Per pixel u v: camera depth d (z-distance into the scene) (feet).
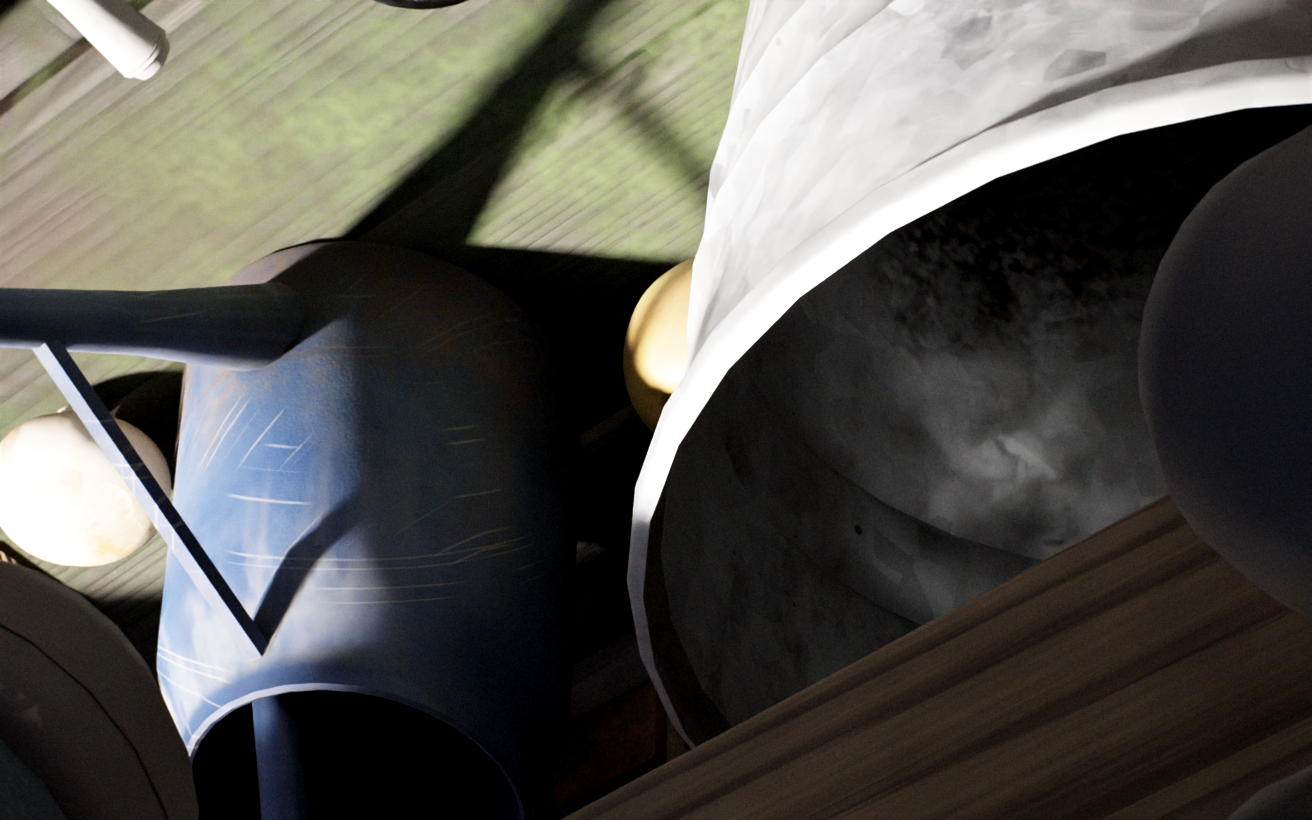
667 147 3.196
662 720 4.350
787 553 2.681
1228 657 1.259
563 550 3.248
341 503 3.054
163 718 0.479
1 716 0.456
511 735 3.074
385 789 3.346
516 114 3.166
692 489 2.512
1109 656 1.303
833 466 2.799
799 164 2.301
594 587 3.657
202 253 3.296
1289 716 1.222
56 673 0.462
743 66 2.590
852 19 2.361
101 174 3.222
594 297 3.341
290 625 2.997
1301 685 1.226
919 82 2.229
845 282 2.902
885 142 2.206
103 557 3.410
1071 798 1.276
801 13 2.443
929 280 2.984
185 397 3.305
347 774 3.348
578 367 3.412
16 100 3.227
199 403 3.233
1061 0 2.205
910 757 1.349
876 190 2.131
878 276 2.941
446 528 3.079
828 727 1.393
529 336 3.327
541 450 3.260
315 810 3.302
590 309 3.353
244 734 3.294
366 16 3.082
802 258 2.155
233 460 3.123
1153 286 0.454
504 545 3.127
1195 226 0.447
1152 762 1.257
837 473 2.795
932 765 1.338
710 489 2.564
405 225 3.269
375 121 3.173
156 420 3.469
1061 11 2.195
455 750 3.373
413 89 3.144
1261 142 3.127
